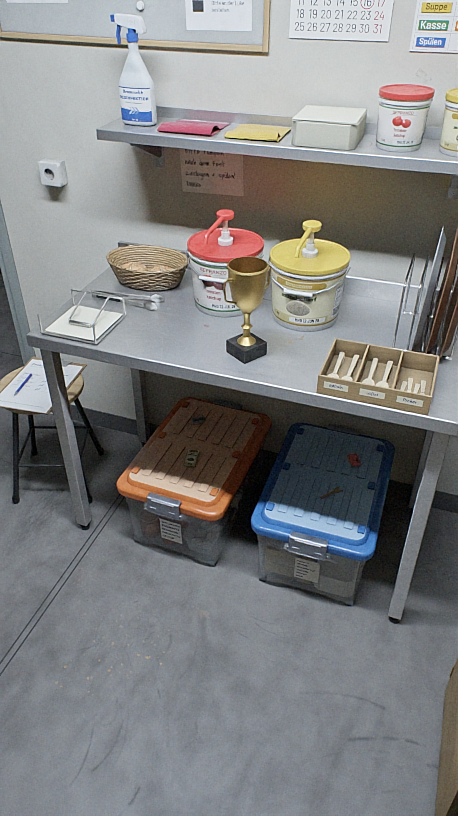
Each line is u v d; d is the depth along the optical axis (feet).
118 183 6.884
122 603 6.785
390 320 6.086
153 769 5.449
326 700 5.923
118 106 6.391
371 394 4.939
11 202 7.532
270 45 5.587
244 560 7.240
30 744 5.625
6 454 8.749
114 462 8.603
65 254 7.690
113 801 5.256
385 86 5.214
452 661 6.238
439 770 5.194
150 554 7.318
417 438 7.414
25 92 6.665
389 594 6.864
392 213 6.037
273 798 5.266
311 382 5.246
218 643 6.397
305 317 5.813
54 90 6.537
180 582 6.999
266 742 5.621
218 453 7.177
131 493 6.777
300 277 5.548
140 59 5.701
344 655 6.287
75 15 6.017
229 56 5.756
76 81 6.399
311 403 5.178
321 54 5.487
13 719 5.802
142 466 7.006
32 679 6.107
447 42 5.115
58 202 7.298
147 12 5.775
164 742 5.626
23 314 8.472
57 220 7.446
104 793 5.304
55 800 5.267
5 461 8.633
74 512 7.859
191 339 5.818
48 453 8.761
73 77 6.387
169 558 7.269
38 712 5.851
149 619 6.624
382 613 6.673
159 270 6.617
